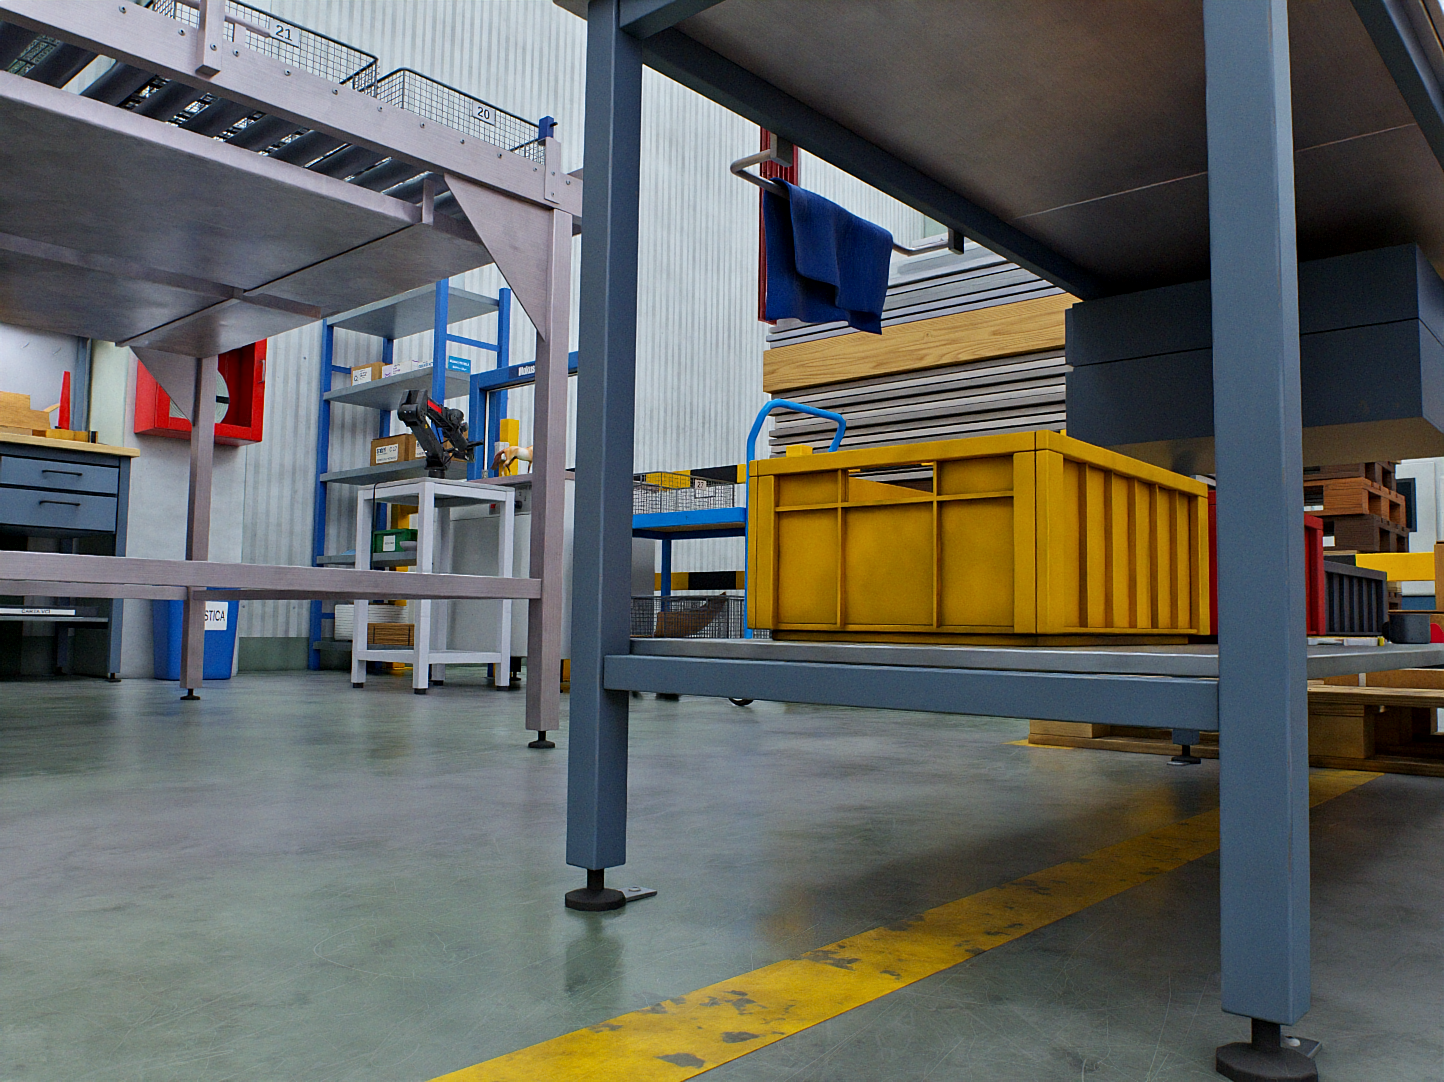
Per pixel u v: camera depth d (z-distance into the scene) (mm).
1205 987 794
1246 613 644
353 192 2094
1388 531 4628
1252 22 661
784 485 1053
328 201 2075
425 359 5999
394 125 2044
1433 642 1730
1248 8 663
